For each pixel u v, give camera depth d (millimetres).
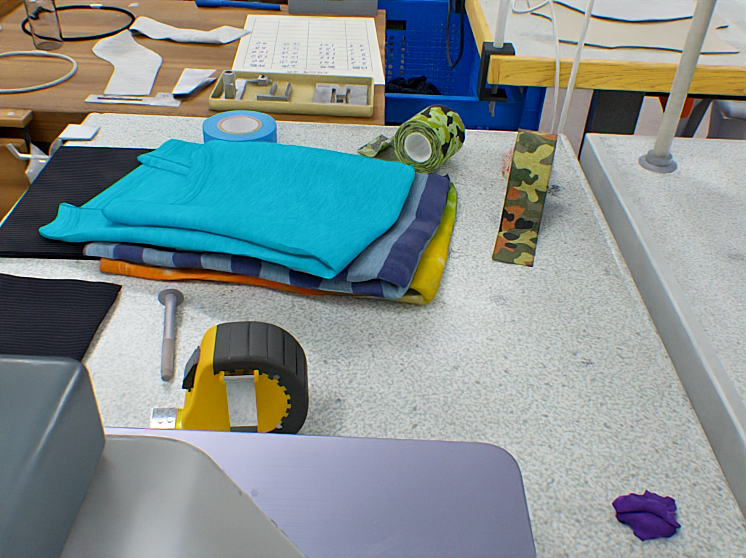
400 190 627
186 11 1202
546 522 402
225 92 887
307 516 297
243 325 417
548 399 479
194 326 525
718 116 1767
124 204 586
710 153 795
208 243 544
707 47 1080
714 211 691
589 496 417
